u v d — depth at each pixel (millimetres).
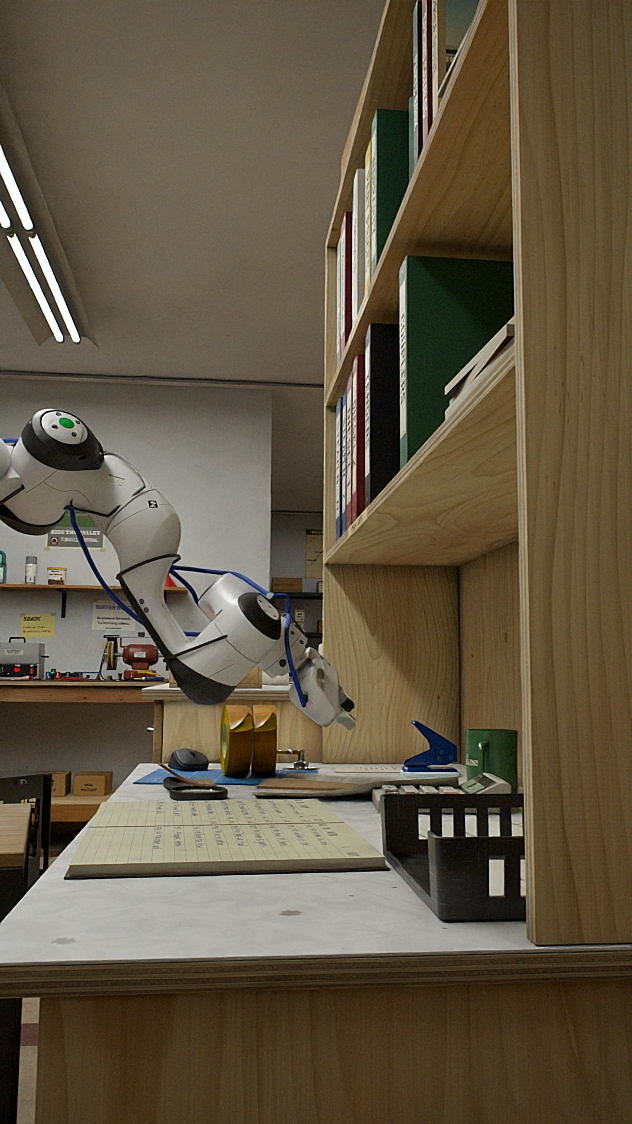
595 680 636
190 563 5600
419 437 1152
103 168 3271
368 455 1396
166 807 1150
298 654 1452
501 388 734
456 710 1890
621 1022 617
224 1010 590
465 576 1877
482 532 1469
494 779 1229
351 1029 597
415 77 1165
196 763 1664
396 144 1419
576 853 620
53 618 5467
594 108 691
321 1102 590
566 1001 615
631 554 651
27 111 2942
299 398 5973
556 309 667
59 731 5393
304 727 1885
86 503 1400
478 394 773
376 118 1421
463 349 1173
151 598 1395
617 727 634
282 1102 587
